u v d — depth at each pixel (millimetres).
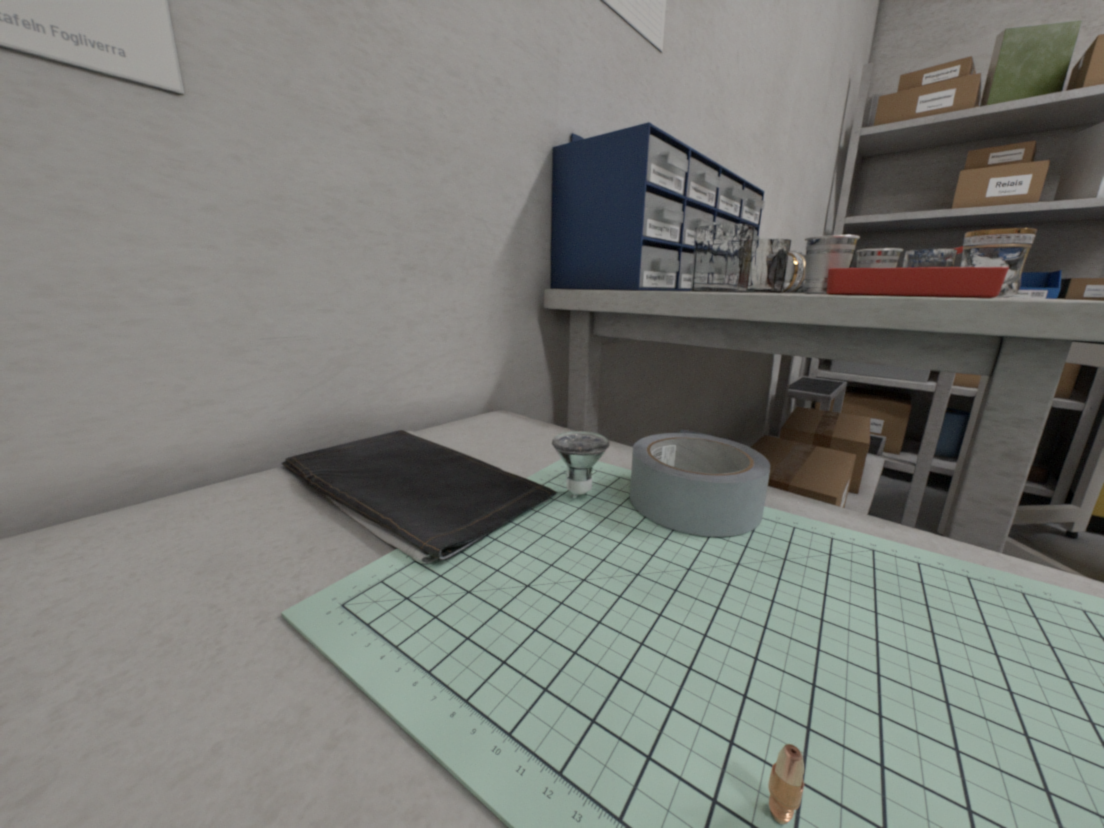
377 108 465
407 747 174
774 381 1971
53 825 147
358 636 225
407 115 490
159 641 223
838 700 195
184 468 396
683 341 588
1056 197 1804
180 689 197
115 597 253
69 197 316
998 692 200
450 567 281
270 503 365
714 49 992
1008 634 234
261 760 169
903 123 1878
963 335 404
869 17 2054
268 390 436
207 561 288
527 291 685
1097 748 176
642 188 581
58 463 336
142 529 323
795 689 200
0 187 292
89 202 324
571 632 230
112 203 332
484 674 204
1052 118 1749
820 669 210
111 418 354
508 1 562
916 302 392
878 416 2173
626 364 955
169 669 207
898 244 2276
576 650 219
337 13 421
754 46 1151
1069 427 2000
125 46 321
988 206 1758
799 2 1337
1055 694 200
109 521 333
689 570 283
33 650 216
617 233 619
